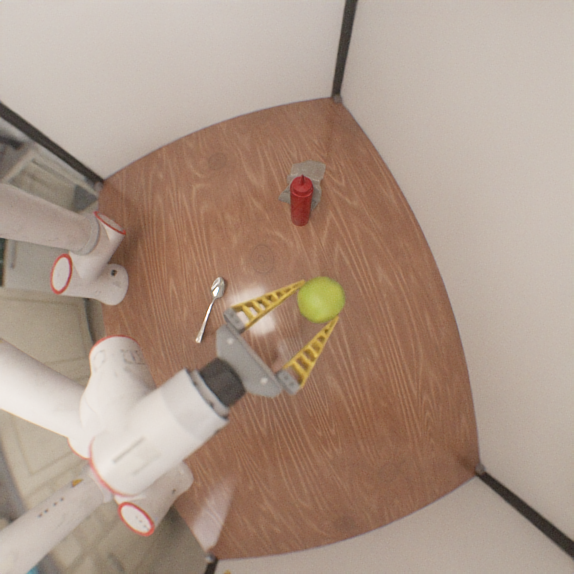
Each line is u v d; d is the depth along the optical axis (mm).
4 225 148
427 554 294
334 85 617
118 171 636
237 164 624
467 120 278
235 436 505
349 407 519
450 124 321
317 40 424
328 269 573
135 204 609
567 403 206
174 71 394
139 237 590
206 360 537
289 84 584
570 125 123
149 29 256
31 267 797
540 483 239
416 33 245
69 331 1003
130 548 590
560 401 221
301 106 670
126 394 160
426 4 185
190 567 628
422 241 587
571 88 101
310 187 418
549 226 210
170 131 602
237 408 518
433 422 506
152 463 125
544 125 155
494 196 303
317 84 608
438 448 491
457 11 156
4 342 126
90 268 403
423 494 463
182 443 145
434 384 525
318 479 484
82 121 377
